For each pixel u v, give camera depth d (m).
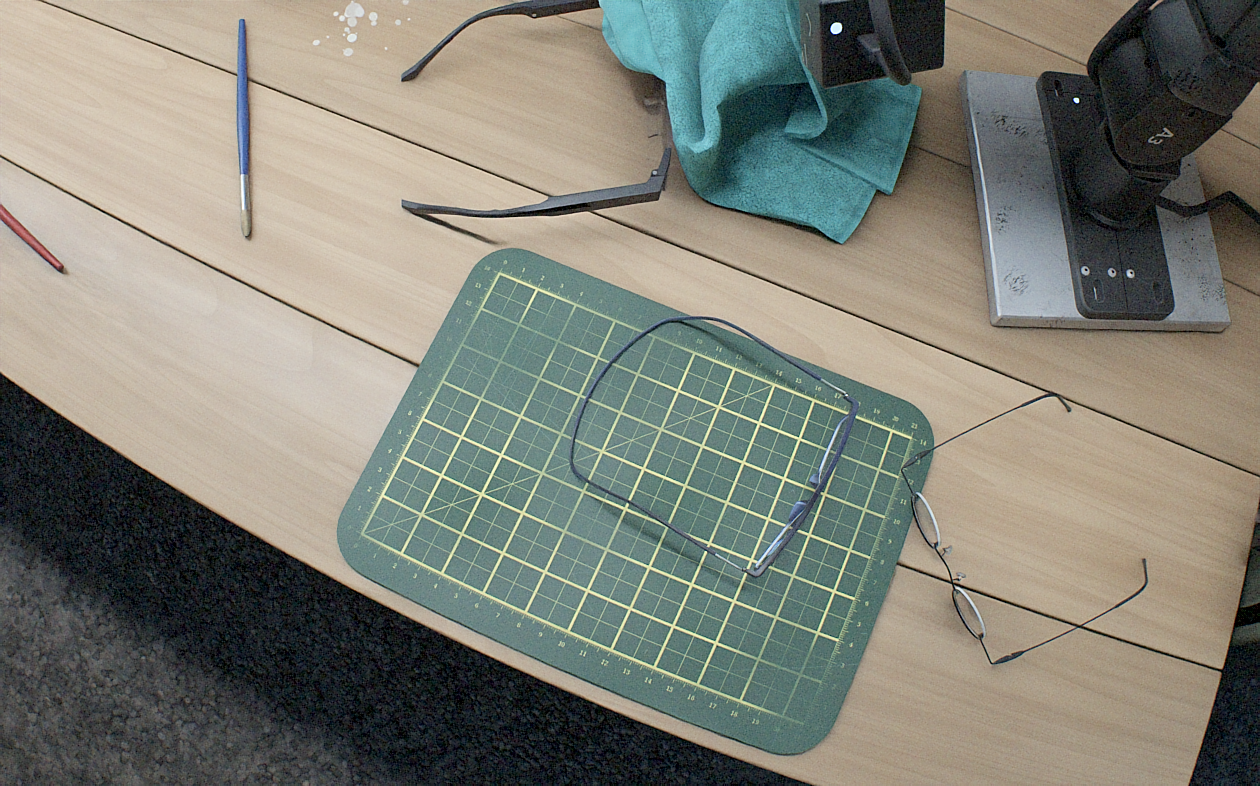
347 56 0.682
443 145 0.644
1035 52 0.670
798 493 0.525
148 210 0.628
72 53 0.699
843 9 0.427
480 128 0.649
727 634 0.490
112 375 0.572
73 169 0.647
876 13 0.353
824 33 0.433
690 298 0.588
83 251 0.615
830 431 0.542
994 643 0.478
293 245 0.613
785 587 0.500
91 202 0.634
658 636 0.491
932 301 0.580
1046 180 0.600
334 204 0.626
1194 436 0.525
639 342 0.572
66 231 0.623
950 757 0.449
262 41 0.692
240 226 0.620
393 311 0.589
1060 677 0.464
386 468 0.540
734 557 0.510
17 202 0.635
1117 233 0.568
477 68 0.672
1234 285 0.574
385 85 0.668
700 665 0.482
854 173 0.613
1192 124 0.467
